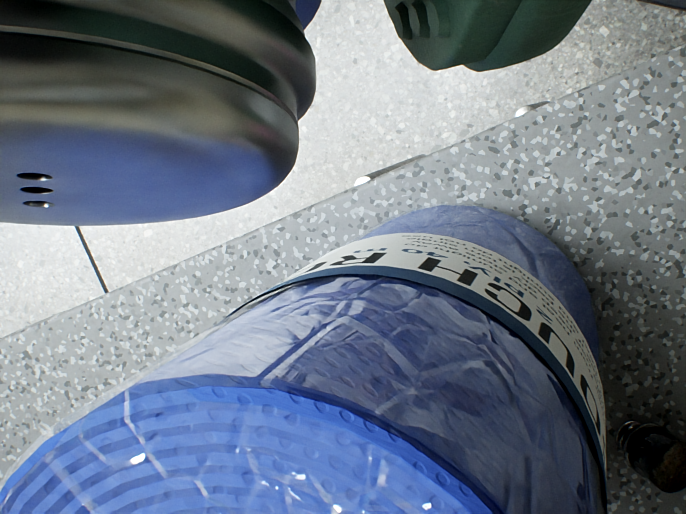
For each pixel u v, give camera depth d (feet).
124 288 1.449
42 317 4.914
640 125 1.196
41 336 1.505
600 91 1.202
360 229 1.325
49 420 1.531
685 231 1.205
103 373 1.486
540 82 4.003
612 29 3.885
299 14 0.231
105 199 0.216
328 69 4.246
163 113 0.166
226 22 0.171
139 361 1.464
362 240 1.001
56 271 4.838
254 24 0.176
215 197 0.217
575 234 1.244
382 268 0.800
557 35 0.210
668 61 1.173
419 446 0.485
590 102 1.208
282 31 0.184
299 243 1.354
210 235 4.561
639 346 1.248
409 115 4.184
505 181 1.256
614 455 1.285
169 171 0.191
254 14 0.176
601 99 1.203
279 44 0.184
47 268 4.849
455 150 1.267
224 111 0.174
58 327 1.493
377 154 4.257
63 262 4.816
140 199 0.216
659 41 3.844
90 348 1.484
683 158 1.189
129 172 0.190
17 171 0.188
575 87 3.968
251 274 1.384
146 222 0.249
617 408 1.272
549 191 1.243
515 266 0.960
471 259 0.905
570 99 1.214
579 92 1.211
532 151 1.239
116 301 1.455
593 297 1.253
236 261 1.386
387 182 1.301
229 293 1.399
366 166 4.282
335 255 0.923
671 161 1.194
